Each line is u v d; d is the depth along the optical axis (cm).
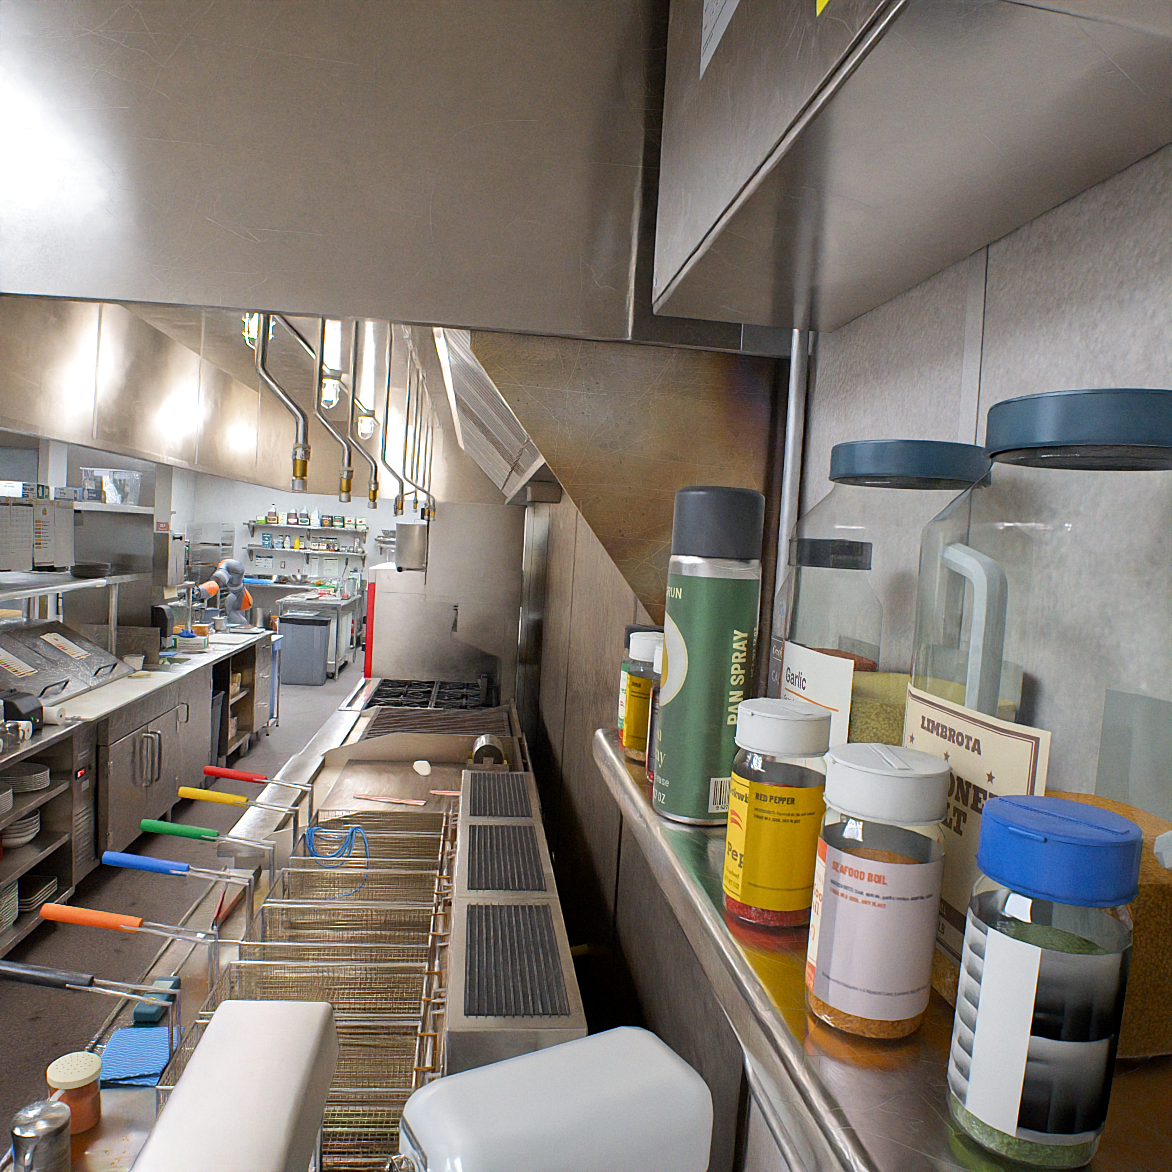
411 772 297.4
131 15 81.1
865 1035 32.4
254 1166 69.9
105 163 81.8
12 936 303.8
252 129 83.4
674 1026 130.3
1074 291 49.1
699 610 57.0
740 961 39.0
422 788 279.7
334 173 84.7
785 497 89.6
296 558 1265.6
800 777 45.9
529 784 210.9
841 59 38.3
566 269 88.2
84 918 123.2
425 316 86.8
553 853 314.9
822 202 52.9
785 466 89.7
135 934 350.6
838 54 38.3
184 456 372.5
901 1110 28.3
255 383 454.6
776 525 94.2
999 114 40.4
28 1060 260.4
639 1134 78.6
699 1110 82.6
